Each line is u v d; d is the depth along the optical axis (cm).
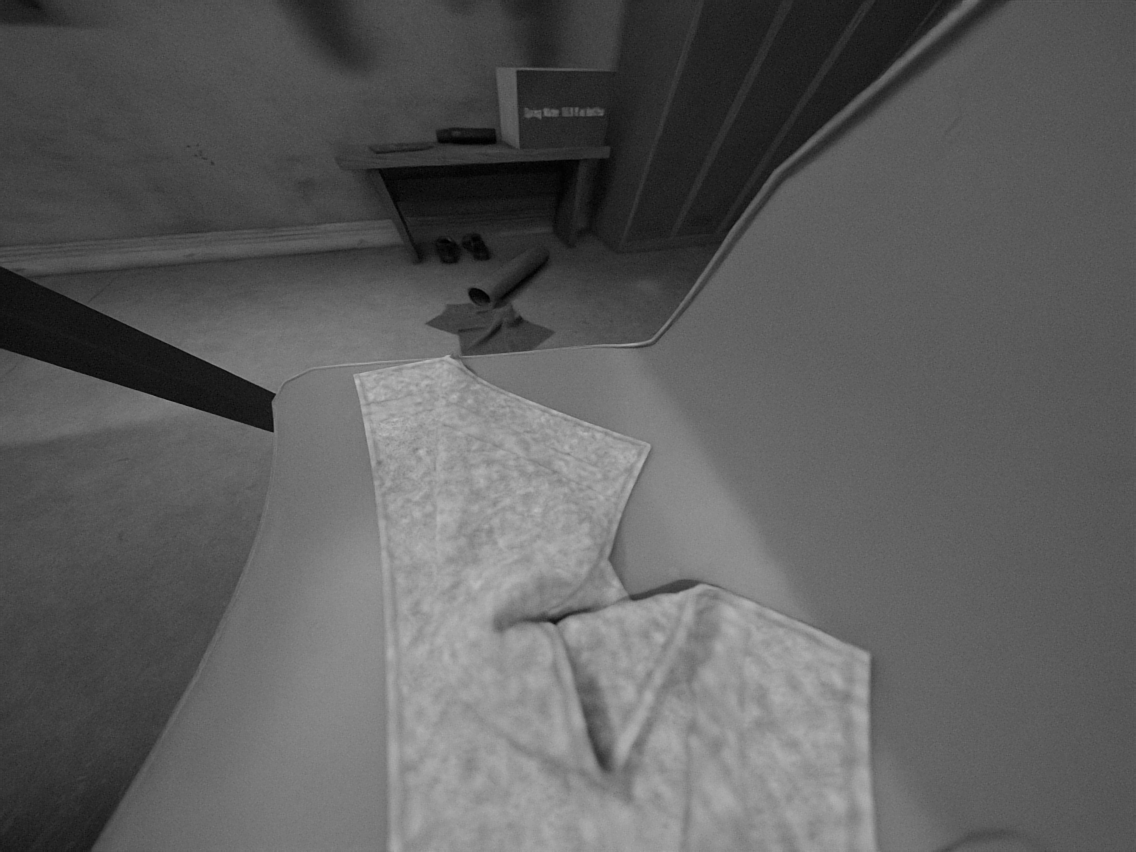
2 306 23.4
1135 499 9.0
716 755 13.2
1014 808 10.1
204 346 94.7
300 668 16.0
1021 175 9.7
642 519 22.1
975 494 11.9
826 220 14.5
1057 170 9.2
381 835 12.2
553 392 28.9
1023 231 10.0
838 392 16.0
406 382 27.7
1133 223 8.4
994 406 11.3
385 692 15.4
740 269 18.9
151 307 108.3
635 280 126.9
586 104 95.7
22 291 24.8
